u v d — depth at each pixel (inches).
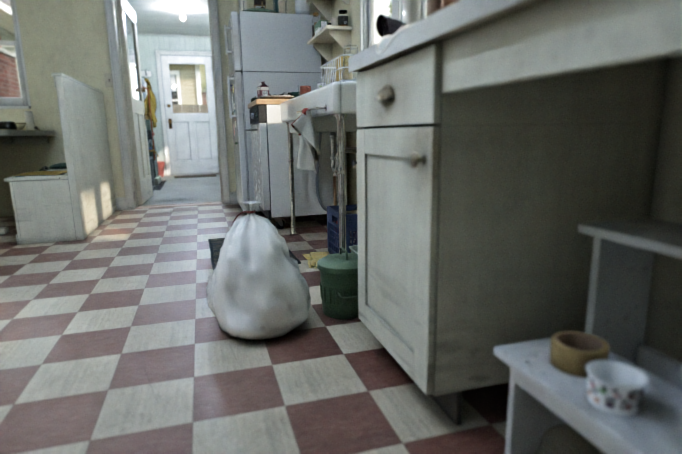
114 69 167.62
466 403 47.72
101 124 161.17
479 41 31.73
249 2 176.44
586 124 41.74
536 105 39.92
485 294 42.19
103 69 167.13
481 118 38.69
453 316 41.67
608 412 29.32
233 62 151.35
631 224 37.71
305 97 93.57
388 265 50.09
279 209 133.13
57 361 58.16
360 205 56.65
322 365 56.02
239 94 150.98
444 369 42.50
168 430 44.18
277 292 60.64
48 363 57.69
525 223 41.93
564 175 42.13
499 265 42.01
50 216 123.27
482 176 39.77
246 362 57.08
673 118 42.91
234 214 162.89
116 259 105.95
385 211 49.77
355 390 50.47
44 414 47.07
